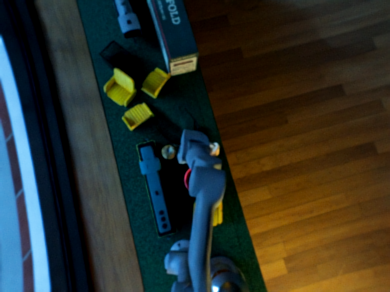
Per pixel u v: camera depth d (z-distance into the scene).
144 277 0.905
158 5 0.939
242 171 1.579
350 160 1.644
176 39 0.921
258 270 0.938
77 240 0.892
